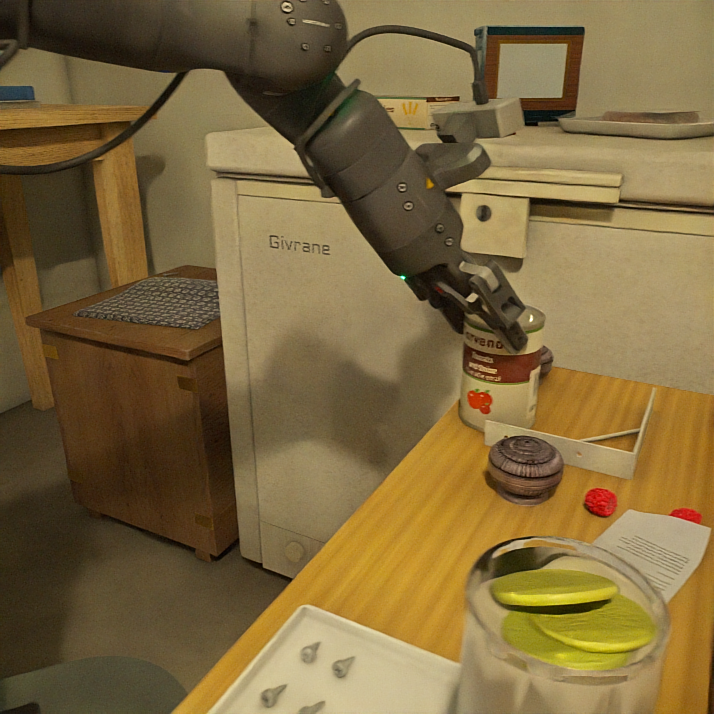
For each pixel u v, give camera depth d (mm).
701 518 501
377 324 1028
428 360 1007
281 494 1251
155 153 2000
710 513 530
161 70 435
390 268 571
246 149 1030
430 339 993
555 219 851
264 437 1222
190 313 1365
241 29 420
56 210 2111
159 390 1287
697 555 480
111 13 386
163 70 434
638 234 811
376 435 1100
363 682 378
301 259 1054
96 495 1507
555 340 904
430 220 532
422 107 1073
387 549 491
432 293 624
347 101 496
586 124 984
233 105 1817
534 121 1166
